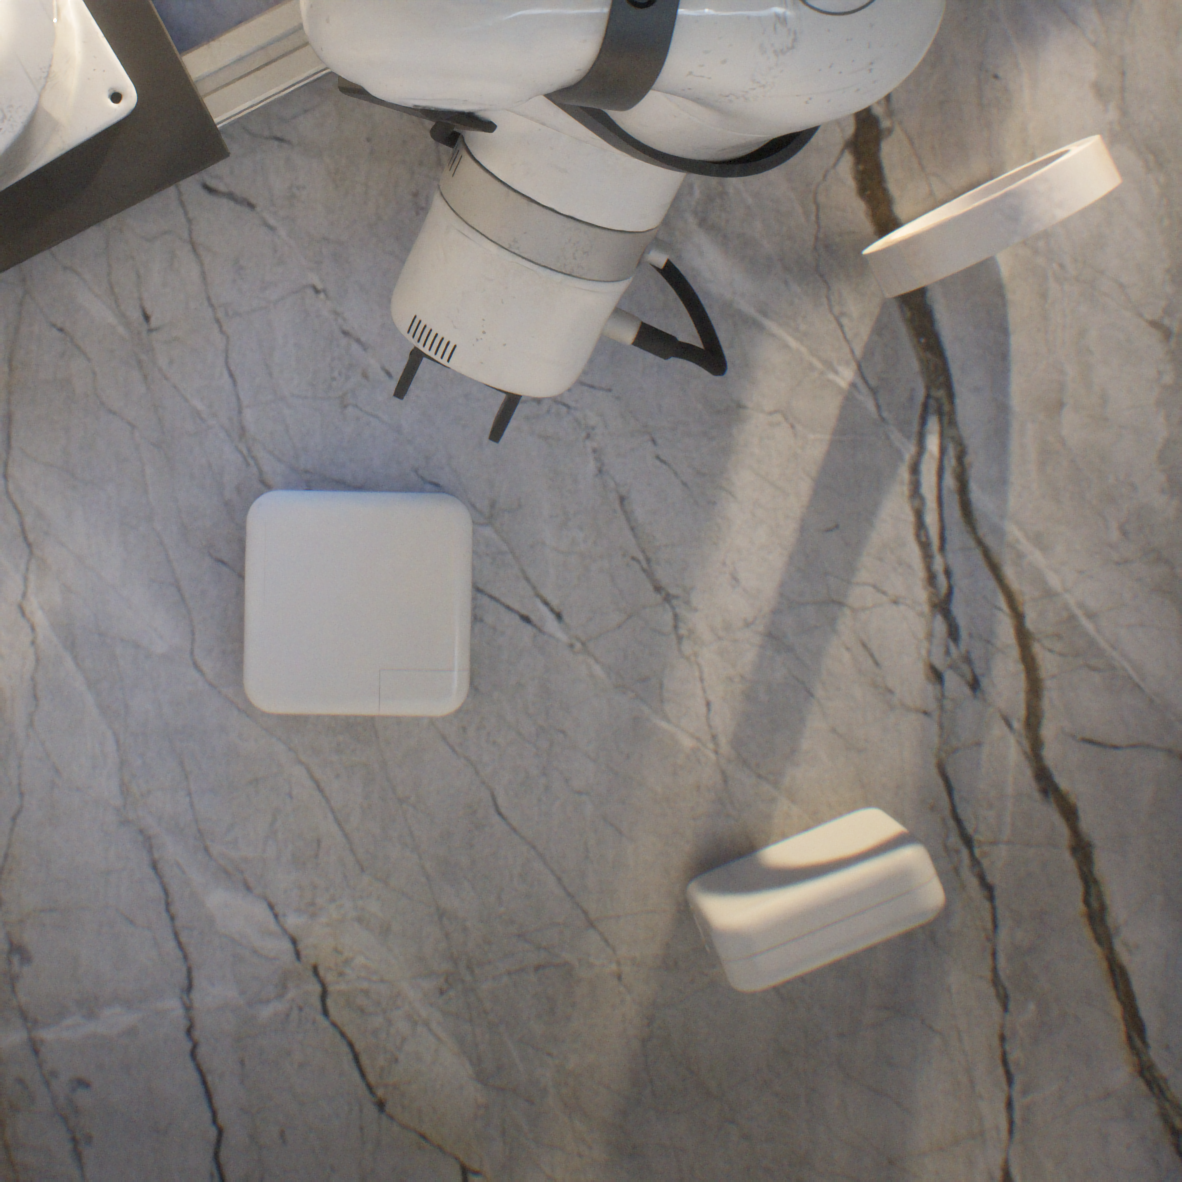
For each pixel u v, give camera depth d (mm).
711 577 928
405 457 932
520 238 815
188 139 906
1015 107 946
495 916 916
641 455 933
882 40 580
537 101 714
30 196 904
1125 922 916
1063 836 919
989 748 923
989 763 922
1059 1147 907
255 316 937
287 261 939
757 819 920
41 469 931
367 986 913
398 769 921
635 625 927
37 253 903
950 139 945
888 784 921
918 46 590
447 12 559
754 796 921
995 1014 913
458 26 560
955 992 914
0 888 916
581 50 570
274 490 907
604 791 921
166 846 918
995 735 923
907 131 945
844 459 933
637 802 920
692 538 930
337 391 934
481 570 928
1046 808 920
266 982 913
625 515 931
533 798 920
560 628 926
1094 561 930
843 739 923
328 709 894
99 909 915
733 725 923
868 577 929
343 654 895
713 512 931
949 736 923
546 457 932
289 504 900
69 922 915
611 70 572
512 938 915
